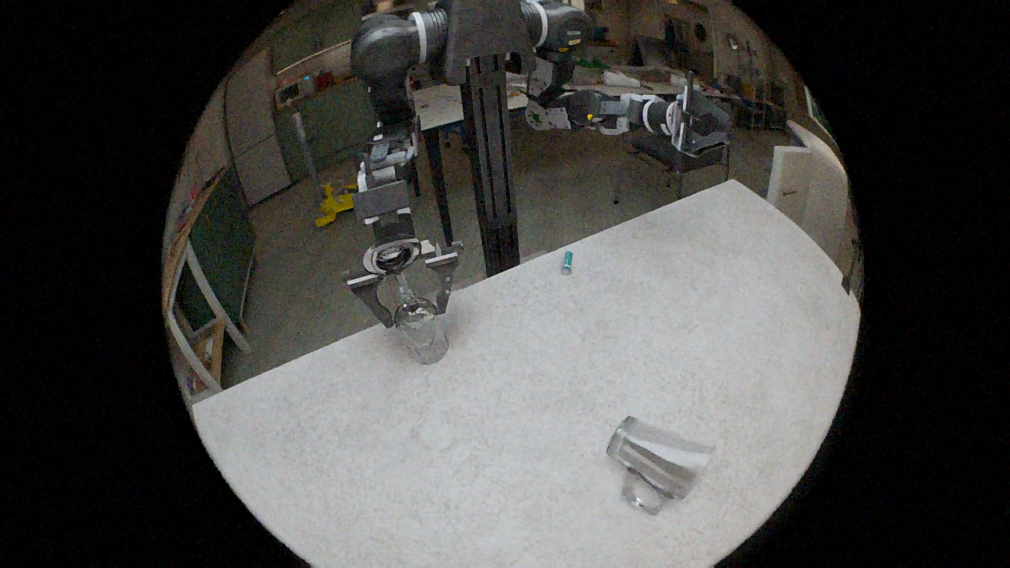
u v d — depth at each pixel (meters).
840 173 0.936
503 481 0.355
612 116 0.546
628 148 2.858
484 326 0.536
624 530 0.287
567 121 0.596
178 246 0.763
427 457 0.381
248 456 0.336
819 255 0.592
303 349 1.438
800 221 1.399
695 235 0.670
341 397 0.446
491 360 0.489
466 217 2.142
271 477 0.321
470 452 0.386
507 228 0.683
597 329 0.515
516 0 0.372
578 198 2.225
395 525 0.305
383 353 0.506
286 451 0.365
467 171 2.642
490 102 0.504
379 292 1.701
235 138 2.196
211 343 1.073
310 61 2.643
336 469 0.358
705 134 1.435
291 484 0.323
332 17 2.189
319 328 1.536
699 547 0.230
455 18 0.362
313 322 1.568
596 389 0.440
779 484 0.246
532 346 0.502
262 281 1.858
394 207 0.371
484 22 0.383
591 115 0.534
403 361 0.494
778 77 3.329
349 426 0.411
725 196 0.792
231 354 1.393
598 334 0.508
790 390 0.369
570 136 3.102
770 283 0.546
